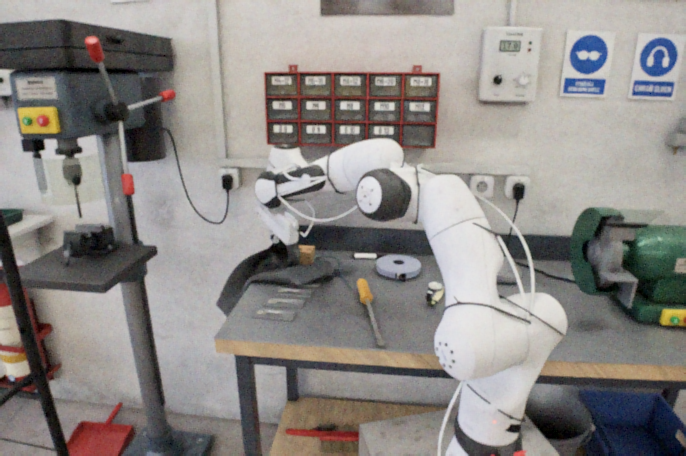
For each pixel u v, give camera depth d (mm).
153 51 1299
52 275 1092
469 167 1437
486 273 699
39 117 984
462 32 1332
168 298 1757
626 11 1258
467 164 1443
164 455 1607
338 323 1106
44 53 948
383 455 880
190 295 1740
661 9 1244
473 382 754
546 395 1481
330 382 1797
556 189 1450
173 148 1554
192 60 1449
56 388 1994
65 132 1019
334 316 1139
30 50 950
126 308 1425
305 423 1628
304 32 1384
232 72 1448
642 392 1655
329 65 1407
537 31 1258
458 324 661
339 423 1629
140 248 1279
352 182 953
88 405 1973
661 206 1426
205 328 1783
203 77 1463
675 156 1371
